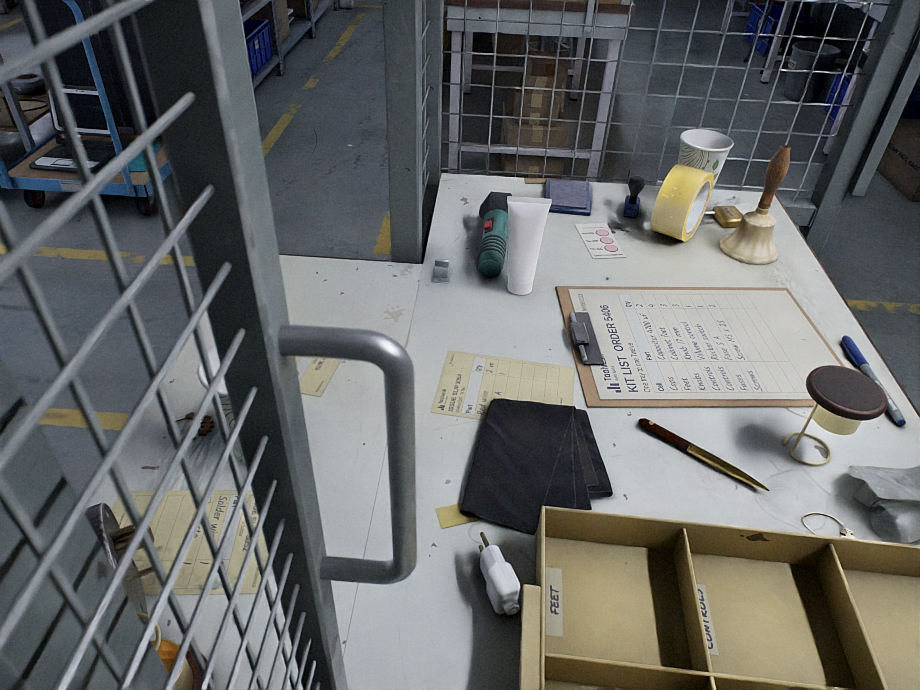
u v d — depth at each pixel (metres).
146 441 0.666
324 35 4.986
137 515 0.157
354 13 5.511
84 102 2.802
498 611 0.531
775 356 0.795
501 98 4.058
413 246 0.925
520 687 0.450
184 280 0.174
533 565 0.572
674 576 0.564
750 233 0.954
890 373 0.784
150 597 0.539
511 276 0.871
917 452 0.688
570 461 0.653
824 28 5.121
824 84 4.465
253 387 0.230
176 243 0.168
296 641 0.314
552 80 3.176
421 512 0.611
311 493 0.288
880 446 0.693
